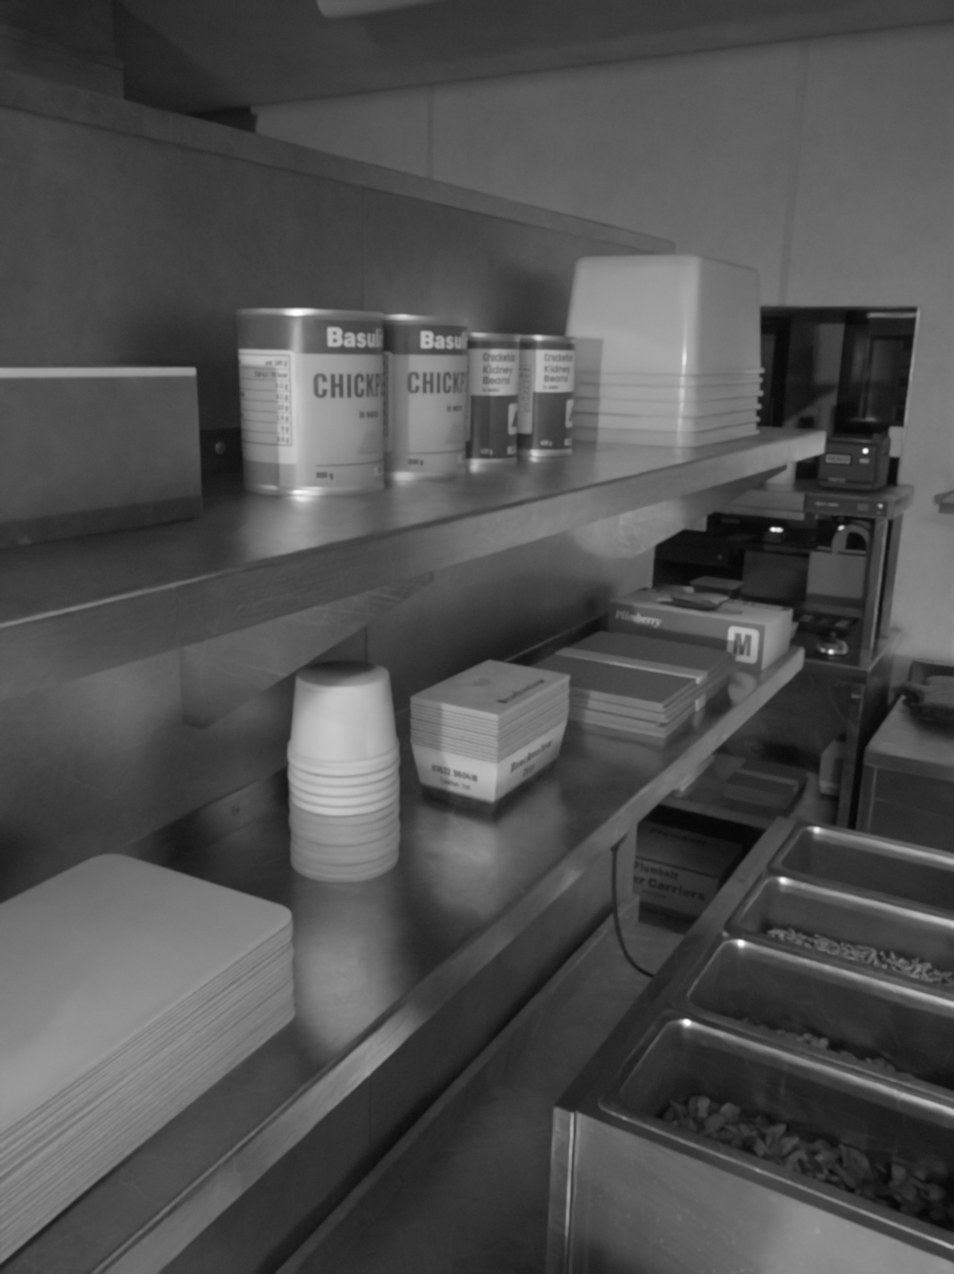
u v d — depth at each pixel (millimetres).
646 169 3236
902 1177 979
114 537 550
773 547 5323
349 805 807
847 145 2944
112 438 555
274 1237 1048
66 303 691
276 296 857
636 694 1157
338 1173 1134
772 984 1216
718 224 3163
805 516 5843
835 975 1178
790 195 3045
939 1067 1135
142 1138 549
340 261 919
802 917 1371
